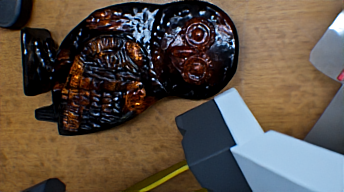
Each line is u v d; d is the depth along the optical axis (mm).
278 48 110
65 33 126
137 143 127
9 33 132
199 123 60
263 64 111
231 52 100
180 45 100
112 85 108
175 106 121
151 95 108
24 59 113
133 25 105
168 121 123
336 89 108
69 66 112
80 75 111
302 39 107
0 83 137
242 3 110
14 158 142
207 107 62
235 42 99
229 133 54
